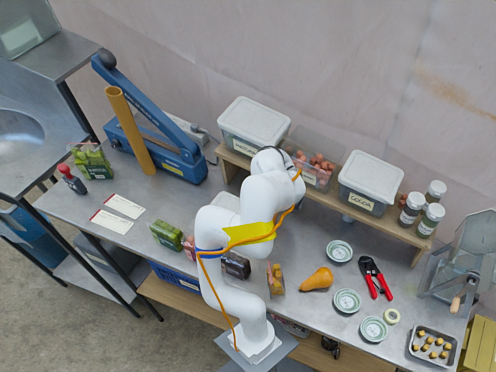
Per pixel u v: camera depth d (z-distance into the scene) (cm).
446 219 115.5
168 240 86.5
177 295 136.6
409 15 71.1
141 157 93.0
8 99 98.4
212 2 81.5
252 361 96.8
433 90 81.4
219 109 109.4
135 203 94.2
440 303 103.2
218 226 59.6
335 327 92.6
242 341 92.7
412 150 96.7
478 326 122.0
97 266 156.4
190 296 137.6
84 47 91.2
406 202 97.6
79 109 93.9
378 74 82.5
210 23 86.1
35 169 91.7
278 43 85.3
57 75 85.6
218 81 100.5
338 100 90.8
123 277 124.5
